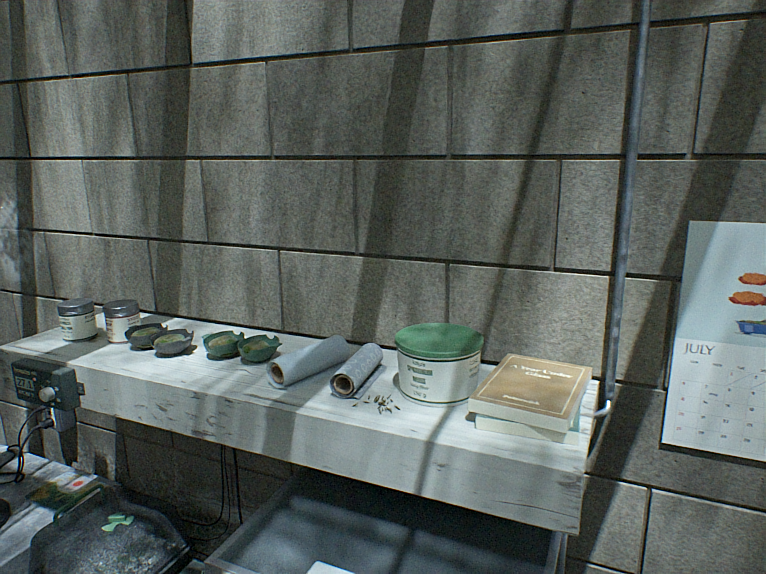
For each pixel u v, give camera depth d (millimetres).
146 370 1069
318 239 1175
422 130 1025
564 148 933
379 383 997
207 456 1492
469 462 784
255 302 1289
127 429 1597
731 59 810
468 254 1046
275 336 1139
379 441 841
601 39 872
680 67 838
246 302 1300
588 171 925
